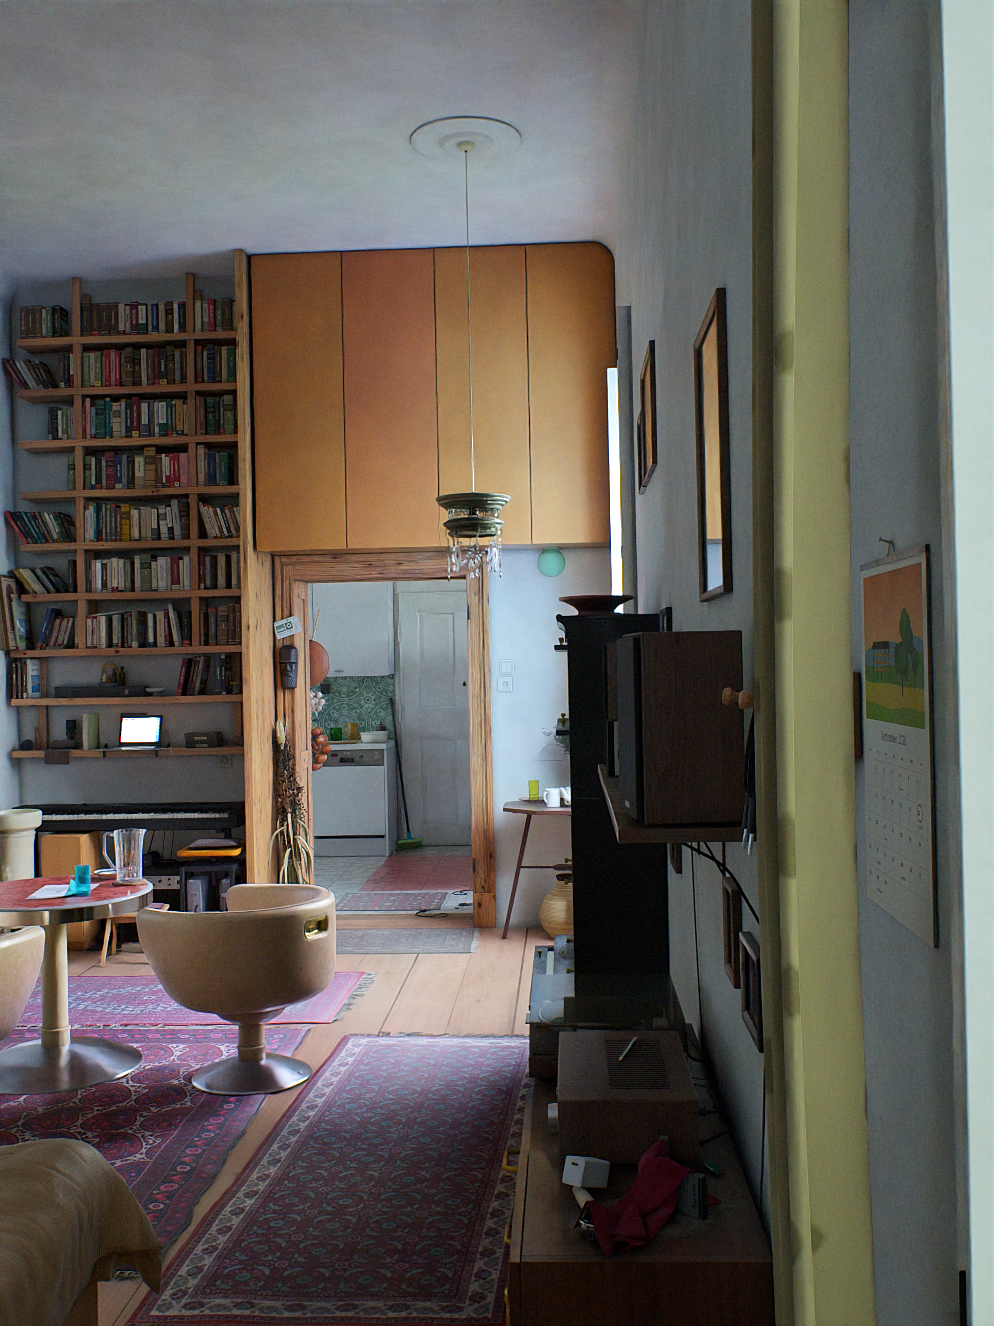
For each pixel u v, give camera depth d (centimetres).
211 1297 309.9
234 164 579.7
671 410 358.6
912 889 114.6
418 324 701.1
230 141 554.3
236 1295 310.8
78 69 484.5
